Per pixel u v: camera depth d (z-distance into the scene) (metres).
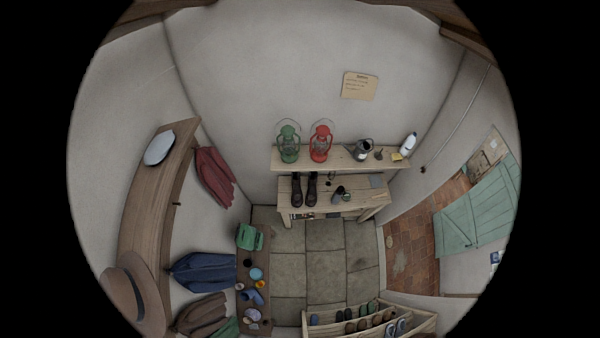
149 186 0.329
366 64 0.605
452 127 0.617
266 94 0.793
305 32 0.494
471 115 0.391
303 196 1.379
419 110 0.784
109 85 0.144
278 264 1.723
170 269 0.410
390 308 0.794
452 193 2.028
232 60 0.595
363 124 0.965
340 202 1.331
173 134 0.435
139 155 0.393
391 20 0.344
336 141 1.116
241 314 0.959
